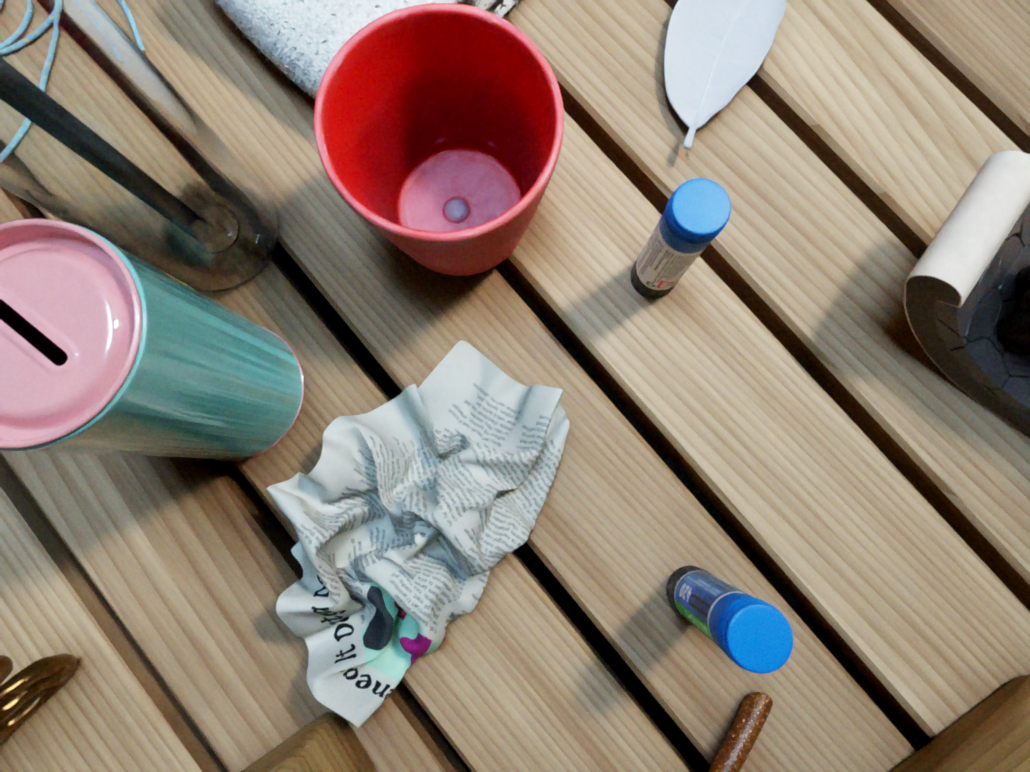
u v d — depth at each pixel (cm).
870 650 31.7
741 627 22.9
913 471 34.2
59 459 33.2
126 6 36.9
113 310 19.7
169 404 21.8
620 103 36.3
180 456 27.4
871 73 36.6
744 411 33.6
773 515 32.7
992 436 33.4
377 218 25.0
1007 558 32.6
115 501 32.9
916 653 31.7
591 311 34.4
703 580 28.4
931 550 32.5
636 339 34.2
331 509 31.0
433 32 27.5
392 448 31.4
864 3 37.3
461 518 28.5
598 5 37.3
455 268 31.3
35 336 24.3
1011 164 28.1
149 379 20.1
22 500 33.9
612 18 37.2
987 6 37.3
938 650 31.7
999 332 30.8
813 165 35.7
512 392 33.4
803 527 32.7
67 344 19.4
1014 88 36.5
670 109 36.3
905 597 32.1
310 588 30.0
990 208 27.7
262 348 28.9
